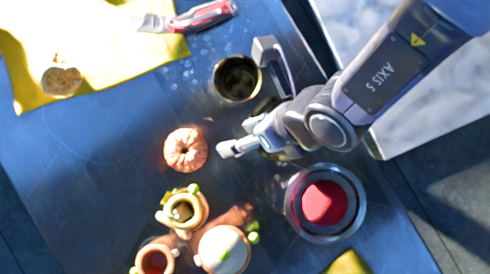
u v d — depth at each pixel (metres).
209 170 0.907
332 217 0.879
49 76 0.879
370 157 0.898
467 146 1.741
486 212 1.737
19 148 0.918
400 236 0.895
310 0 0.912
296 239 0.901
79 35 0.916
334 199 0.876
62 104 0.916
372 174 0.898
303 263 0.900
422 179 1.745
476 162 1.740
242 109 0.906
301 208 0.900
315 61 0.903
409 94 0.897
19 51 0.918
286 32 0.905
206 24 0.890
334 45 0.902
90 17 0.916
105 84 0.913
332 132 0.539
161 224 0.909
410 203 1.746
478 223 1.738
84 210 0.913
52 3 0.918
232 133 0.906
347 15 0.902
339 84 0.500
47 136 0.917
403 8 0.399
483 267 1.736
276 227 0.902
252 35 0.907
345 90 0.496
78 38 0.916
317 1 0.904
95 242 0.912
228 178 0.906
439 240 1.741
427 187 1.744
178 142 0.863
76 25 0.916
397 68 0.440
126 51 0.912
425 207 1.744
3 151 0.919
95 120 0.914
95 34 0.915
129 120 0.912
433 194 1.743
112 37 0.914
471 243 1.738
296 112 0.579
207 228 0.906
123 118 0.913
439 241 1.741
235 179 0.905
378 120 0.898
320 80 0.902
